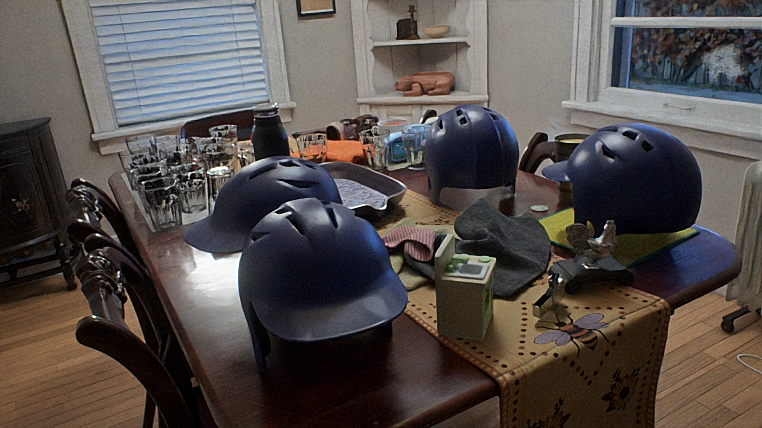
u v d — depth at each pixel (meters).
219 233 0.946
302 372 0.792
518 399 0.757
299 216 0.745
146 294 1.185
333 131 1.940
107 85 2.856
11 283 2.642
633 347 0.860
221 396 0.757
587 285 0.951
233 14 3.092
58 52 2.714
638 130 0.996
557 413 0.806
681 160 0.951
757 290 2.000
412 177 1.568
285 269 0.704
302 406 0.726
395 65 3.598
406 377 0.764
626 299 0.900
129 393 2.007
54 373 2.154
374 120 1.991
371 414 0.703
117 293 0.952
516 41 3.004
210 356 0.844
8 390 2.077
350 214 0.777
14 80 2.660
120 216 1.576
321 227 0.727
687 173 0.948
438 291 0.820
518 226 1.119
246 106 3.295
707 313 2.197
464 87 3.452
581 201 1.030
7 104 2.673
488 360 0.778
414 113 3.481
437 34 3.298
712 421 1.678
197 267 1.134
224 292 1.028
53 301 2.698
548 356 0.777
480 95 3.293
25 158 2.513
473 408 1.805
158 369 0.871
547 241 1.094
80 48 2.739
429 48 3.631
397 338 0.851
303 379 0.777
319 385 0.762
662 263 1.005
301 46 3.283
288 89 3.291
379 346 0.835
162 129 2.986
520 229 1.112
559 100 2.843
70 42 2.727
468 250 1.028
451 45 3.465
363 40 3.403
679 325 2.138
